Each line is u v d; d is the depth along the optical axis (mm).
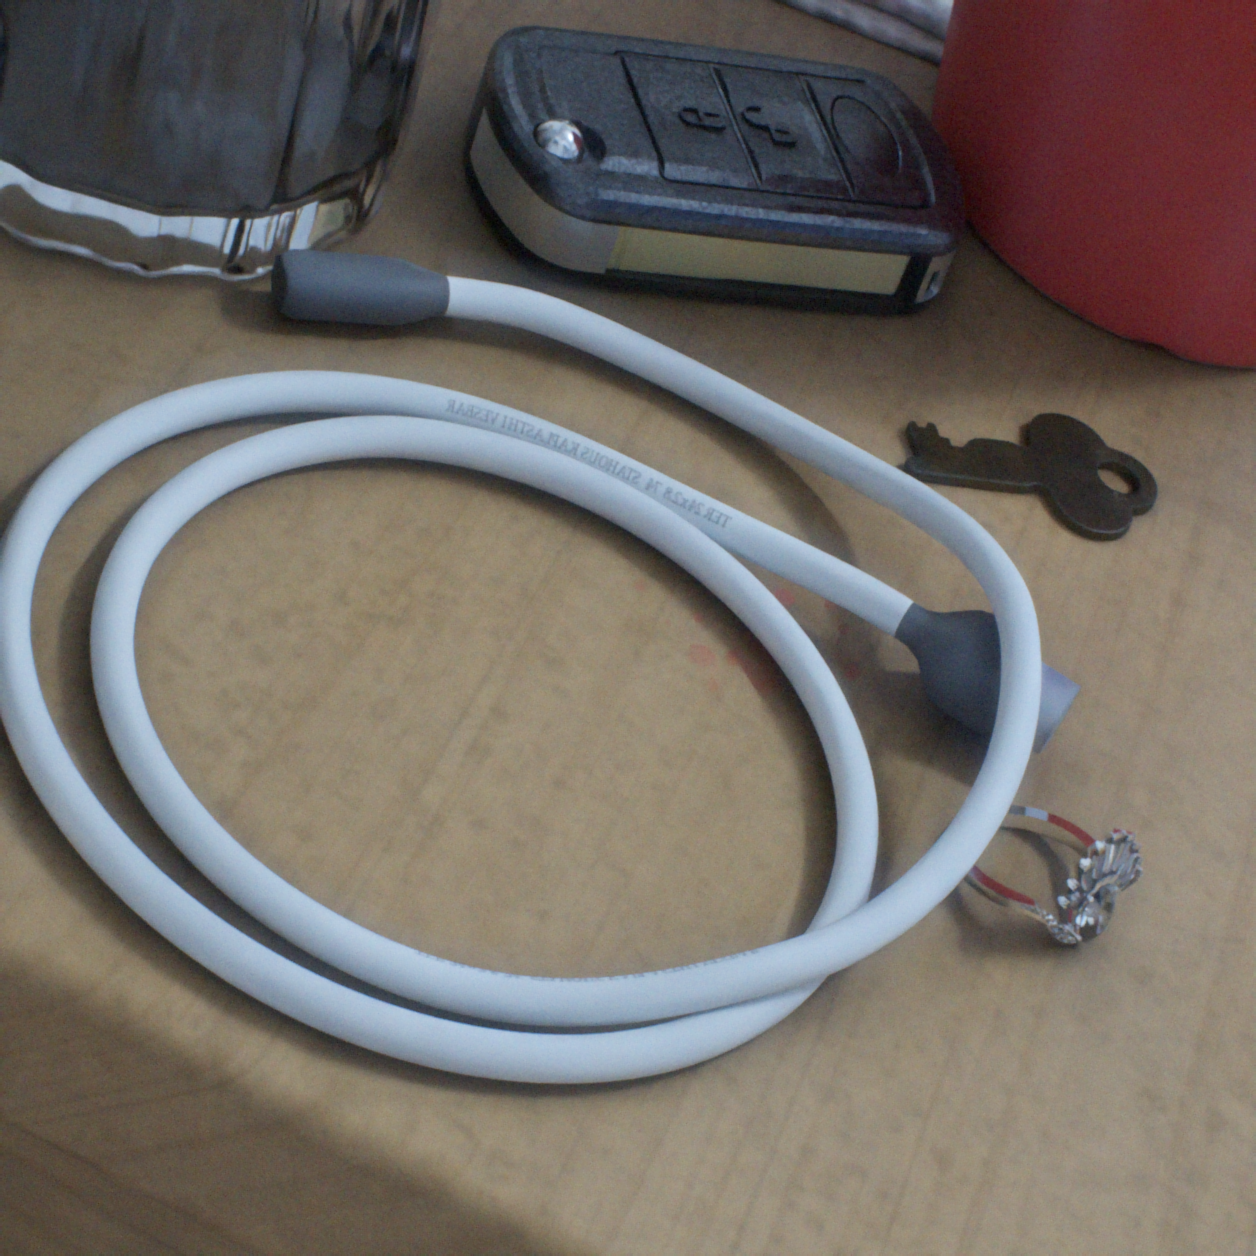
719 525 444
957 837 404
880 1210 377
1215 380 518
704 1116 379
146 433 424
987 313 512
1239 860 440
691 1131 377
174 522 414
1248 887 436
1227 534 491
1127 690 457
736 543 444
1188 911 429
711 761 421
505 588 431
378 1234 368
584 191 472
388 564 428
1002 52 504
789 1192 375
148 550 408
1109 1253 384
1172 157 490
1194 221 496
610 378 470
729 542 444
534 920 392
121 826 382
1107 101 490
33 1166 459
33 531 403
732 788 418
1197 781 448
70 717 391
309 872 386
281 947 376
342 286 452
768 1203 373
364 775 400
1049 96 498
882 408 486
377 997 376
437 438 440
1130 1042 409
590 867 401
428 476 442
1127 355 515
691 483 459
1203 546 487
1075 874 428
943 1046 399
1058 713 431
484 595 429
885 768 430
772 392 480
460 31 520
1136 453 498
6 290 442
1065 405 501
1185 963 422
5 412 425
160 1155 373
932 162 505
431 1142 364
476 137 488
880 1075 392
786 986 386
